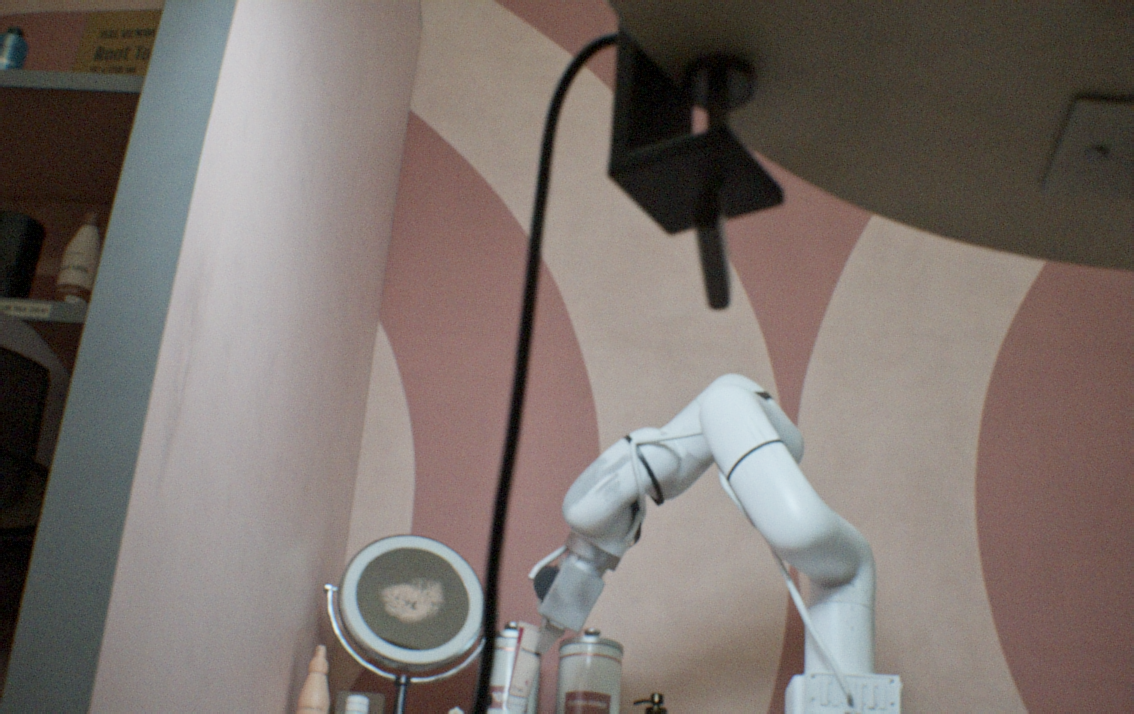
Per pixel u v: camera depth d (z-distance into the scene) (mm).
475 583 2441
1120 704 2573
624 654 2589
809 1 551
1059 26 553
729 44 573
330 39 2179
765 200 572
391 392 2791
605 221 2965
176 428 1522
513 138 3044
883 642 2611
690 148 550
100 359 1436
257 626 1962
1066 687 2584
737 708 2553
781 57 578
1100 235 663
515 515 2693
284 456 2069
